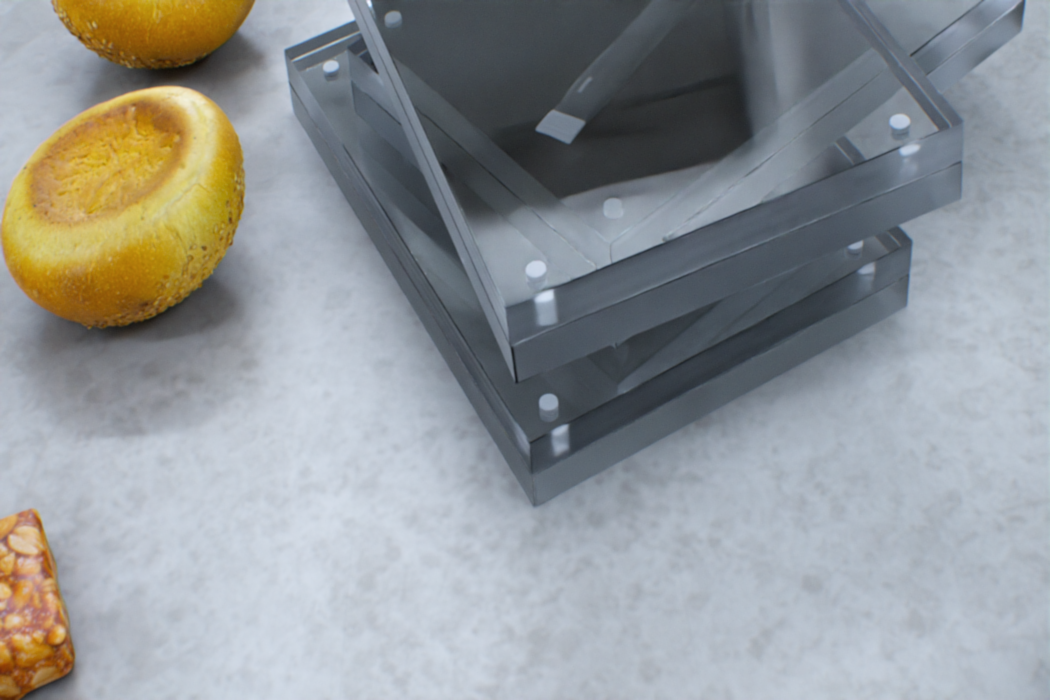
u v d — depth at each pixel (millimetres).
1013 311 507
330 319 526
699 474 476
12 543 458
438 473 483
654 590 452
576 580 456
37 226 509
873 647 436
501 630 447
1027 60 582
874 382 493
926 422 482
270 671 444
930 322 507
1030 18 597
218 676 445
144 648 452
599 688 434
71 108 604
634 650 440
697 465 478
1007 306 509
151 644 453
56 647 438
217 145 515
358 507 478
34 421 508
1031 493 463
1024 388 488
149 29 581
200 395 510
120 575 468
